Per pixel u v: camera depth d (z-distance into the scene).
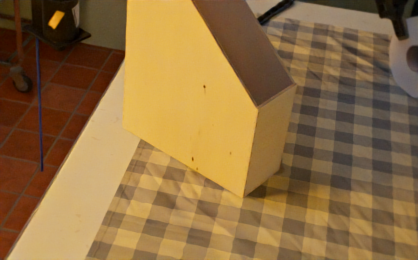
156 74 1.003
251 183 0.993
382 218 0.986
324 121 1.167
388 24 1.477
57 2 1.249
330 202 1.003
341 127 1.157
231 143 0.962
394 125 1.175
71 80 2.800
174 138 1.034
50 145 2.456
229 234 0.933
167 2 0.933
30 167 2.352
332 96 1.231
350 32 1.432
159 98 1.020
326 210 0.989
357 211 0.993
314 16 1.479
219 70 0.922
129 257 0.885
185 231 0.929
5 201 2.211
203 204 0.976
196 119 0.988
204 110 0.970
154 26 0.967
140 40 0.996
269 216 0.968
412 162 1.097
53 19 1.268
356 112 1.197
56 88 2.747
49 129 2.529
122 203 0.964
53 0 1.250
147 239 0.913
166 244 0.909
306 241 0.936
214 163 1.000
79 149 1.052
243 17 0.974
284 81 0.972
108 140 1.076
